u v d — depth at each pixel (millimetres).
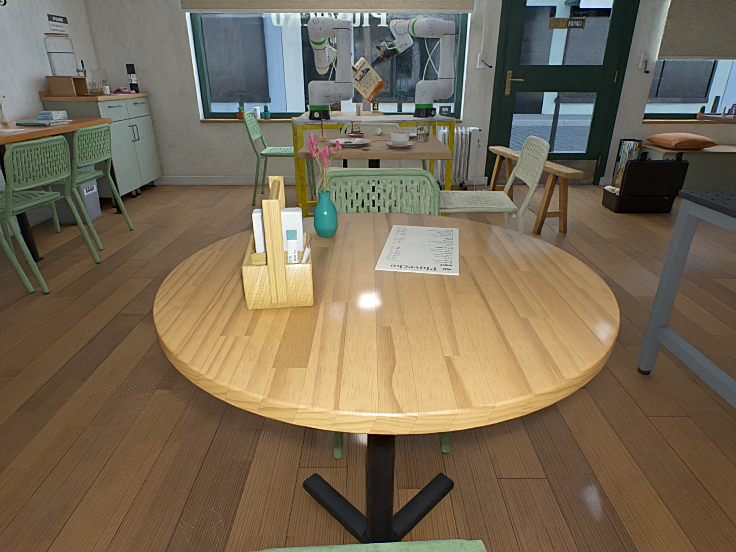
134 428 1516
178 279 786
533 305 700
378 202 1631
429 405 489
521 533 1173
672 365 1850
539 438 1478
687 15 4176
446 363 560
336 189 1599
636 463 1387
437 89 3363
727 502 1258
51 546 1138
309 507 1241
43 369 1816
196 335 618
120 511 1229
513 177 2642
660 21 4232
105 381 1746
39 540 1152
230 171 4771
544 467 1369
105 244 3141
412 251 903
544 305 700
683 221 1548
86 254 2968
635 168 3668
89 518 1209
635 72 4404
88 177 3039
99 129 2965
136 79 4323
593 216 3782
